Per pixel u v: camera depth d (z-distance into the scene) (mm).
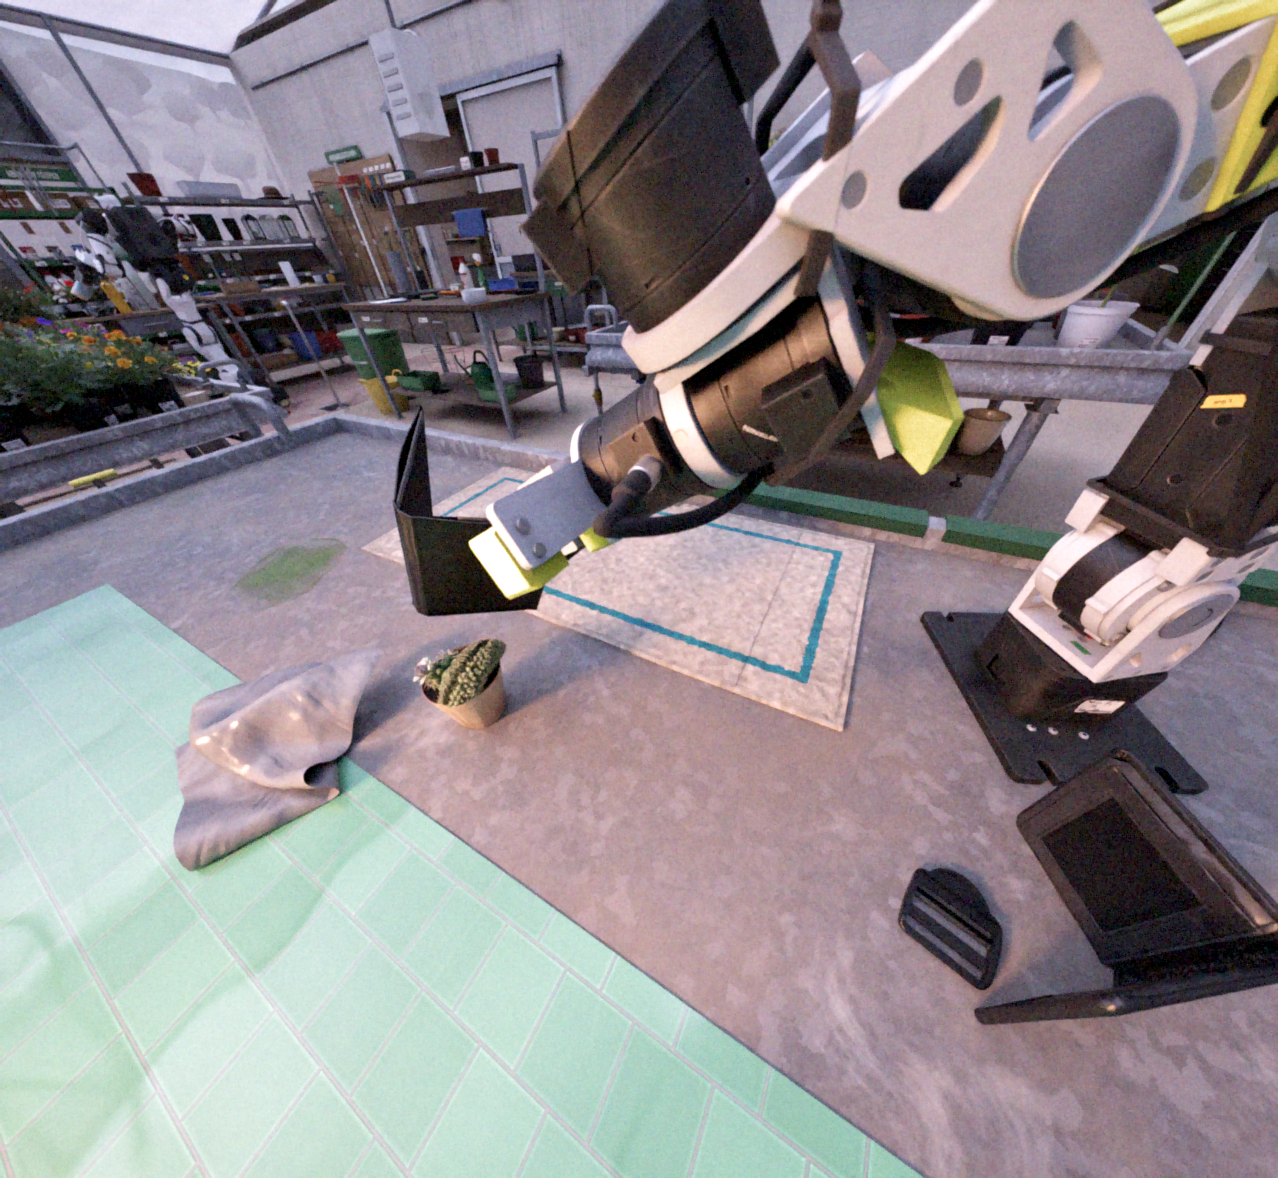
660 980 234
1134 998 147
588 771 328
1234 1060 201
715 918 254
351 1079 211
